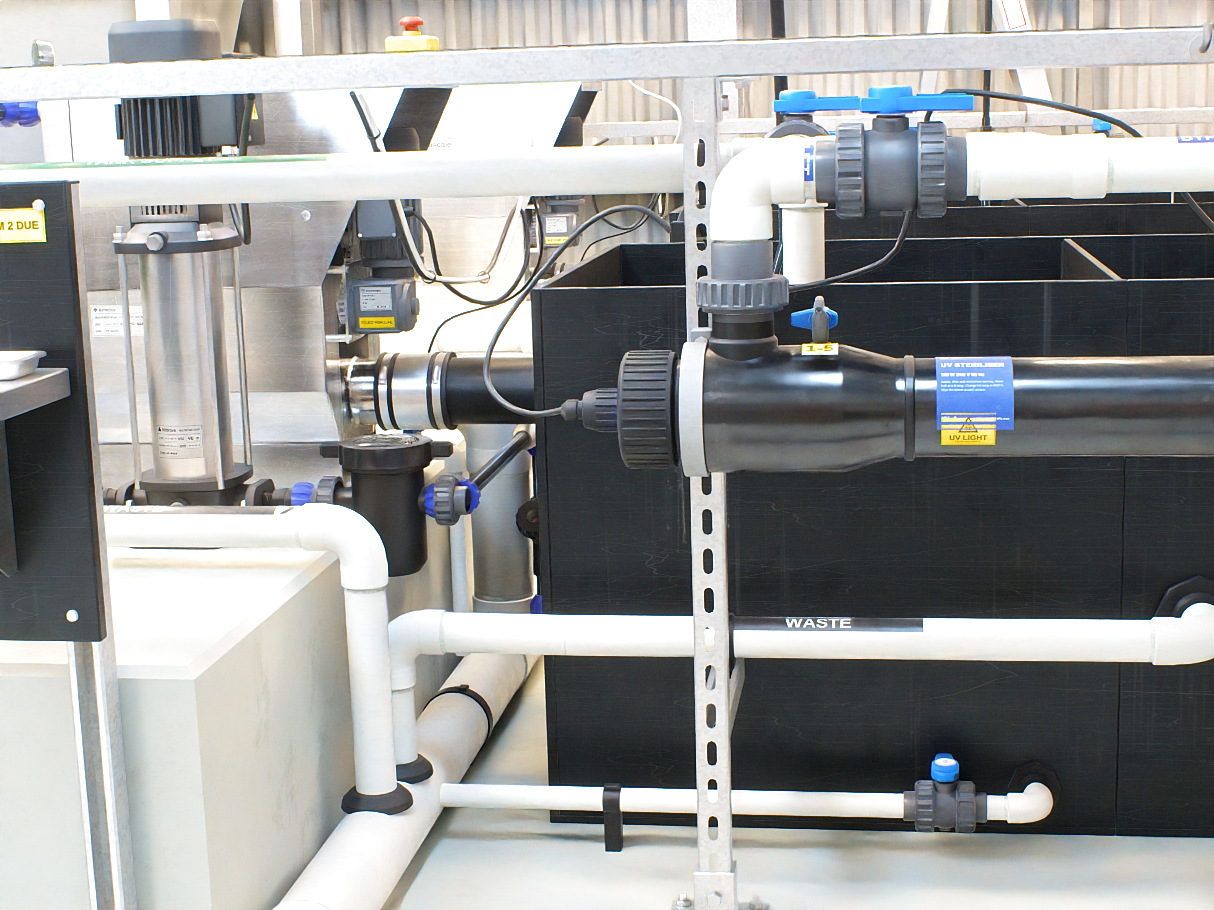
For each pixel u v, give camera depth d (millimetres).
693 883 2595
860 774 2747
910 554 2675
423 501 2712
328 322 2966
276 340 2956
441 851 2734
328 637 2618
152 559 2635
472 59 2273
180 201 2466
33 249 1967
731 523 2704
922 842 2712
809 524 2688
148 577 2532
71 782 2154
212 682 2165
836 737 2741
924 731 2721
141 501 2770
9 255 1972
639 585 2741
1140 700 2667
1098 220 4276
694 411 2138
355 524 2513
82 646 2105
